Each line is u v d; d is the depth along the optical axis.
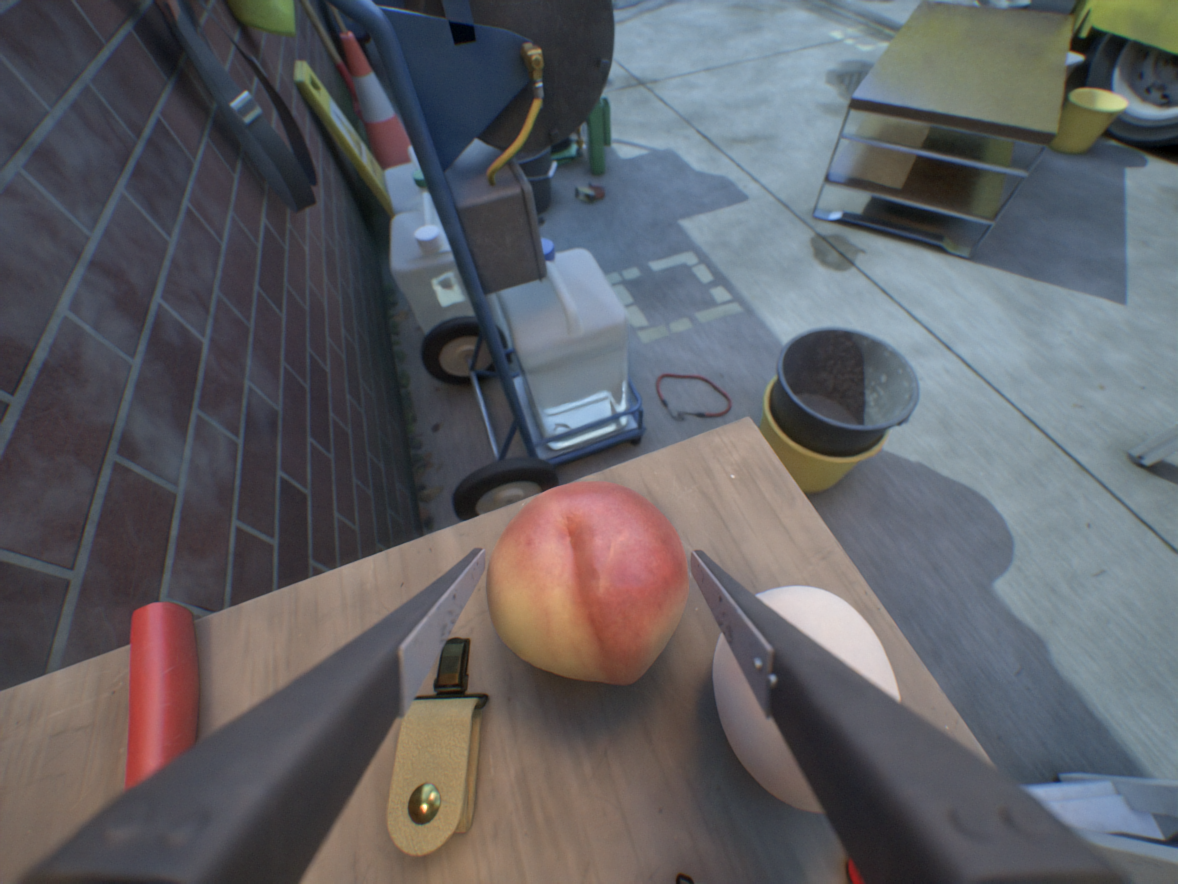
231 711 0.206
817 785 0.082
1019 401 1.325
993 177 1.699
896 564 1.088
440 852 0.175
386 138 2.001
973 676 0.949
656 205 2.007
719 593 0.142
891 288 1.624
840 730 0.076
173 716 0.188
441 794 0.172
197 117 0.746
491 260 0.761
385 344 1.507
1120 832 0.687
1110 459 1.204
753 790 0.180
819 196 1.841
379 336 1.464
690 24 3.332
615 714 0.197
